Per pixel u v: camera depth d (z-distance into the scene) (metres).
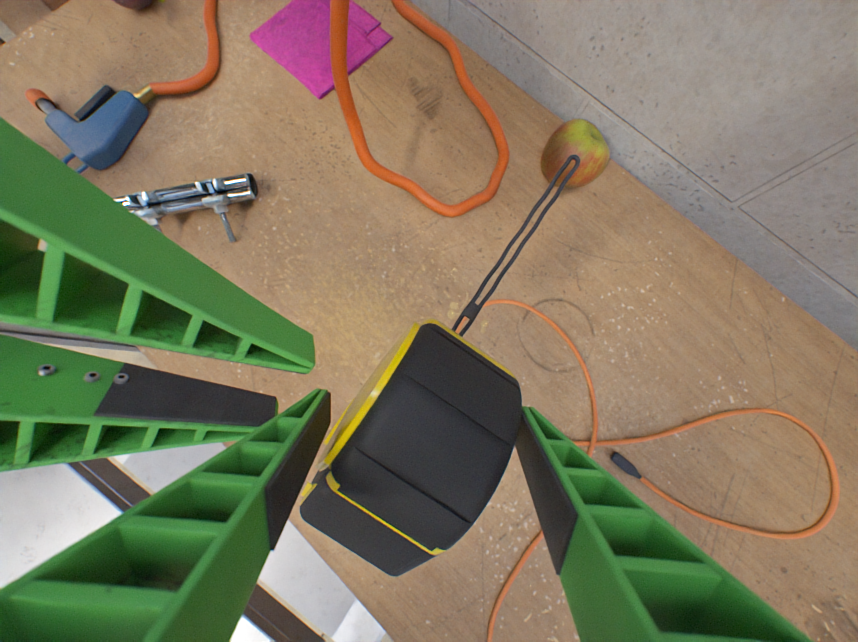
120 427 0.088
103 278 0.073
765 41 0.277
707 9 0.288
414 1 0.504
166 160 0.416
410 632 0.319
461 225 0.403
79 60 0.444
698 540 0.338
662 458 0.353
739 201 0.381
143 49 0.449
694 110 0.348
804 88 0.280
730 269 0.396
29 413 0.069
